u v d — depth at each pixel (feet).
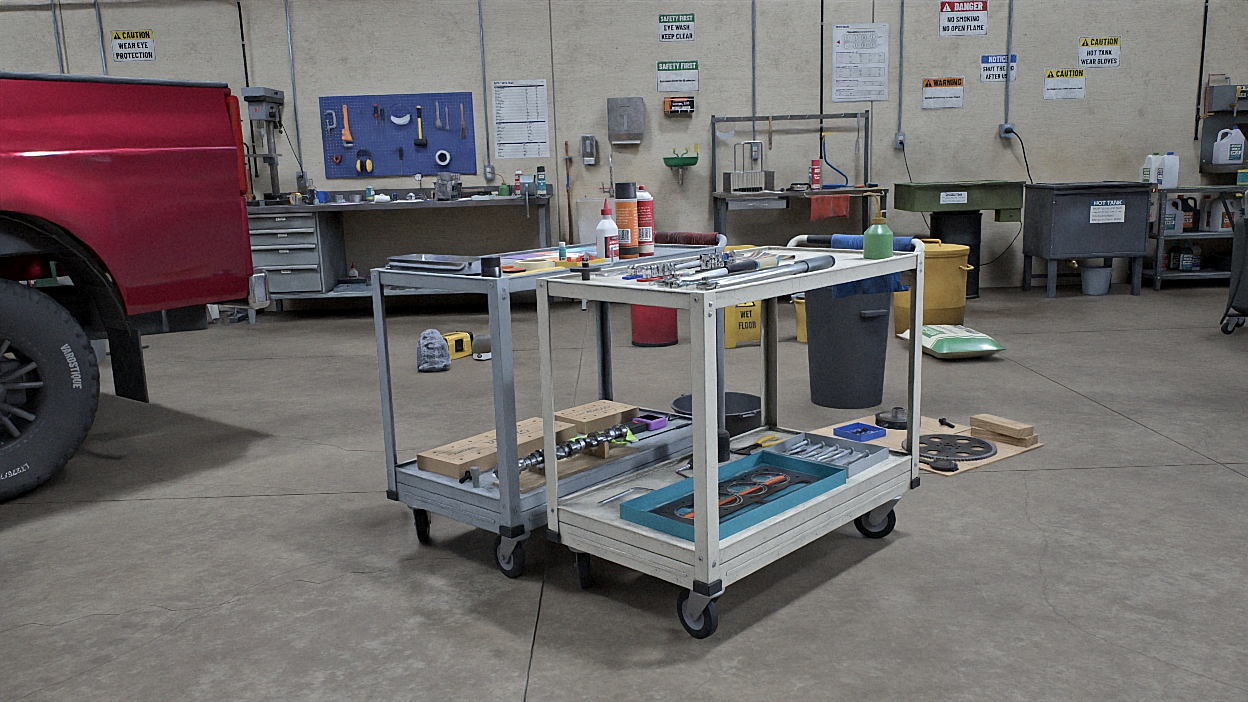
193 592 9.041
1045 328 20.896
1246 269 19.117
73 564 9.794
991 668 7.255
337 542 10.145
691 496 8.630
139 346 12.755
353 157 26.600
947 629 7.869
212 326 24.997
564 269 8.845
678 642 7.802
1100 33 26.184
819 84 26.389
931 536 9.785
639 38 26.129
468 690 7.189
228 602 8.805
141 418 15.660
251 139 26.567
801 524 8.265
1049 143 26.731
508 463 8.559
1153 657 7.335
